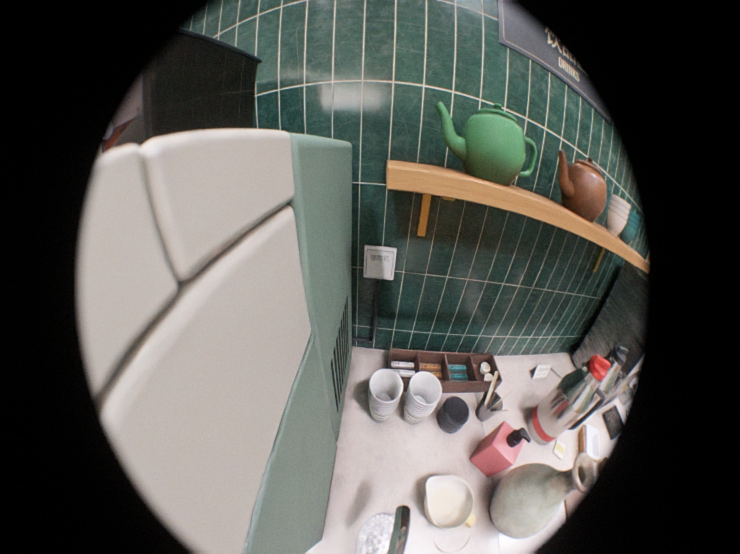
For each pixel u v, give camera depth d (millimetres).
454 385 533
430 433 467
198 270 58
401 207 437
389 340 667
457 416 442
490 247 454
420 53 261
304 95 327
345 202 325
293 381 154
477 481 347
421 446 441
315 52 276
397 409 527
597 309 485
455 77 275
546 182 337
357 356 671
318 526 232
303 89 320
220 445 61
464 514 272
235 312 79
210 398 60
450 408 461
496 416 480
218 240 65
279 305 123
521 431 288
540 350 631
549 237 404
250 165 77
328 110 343
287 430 137
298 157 128
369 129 358
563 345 607
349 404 536
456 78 276
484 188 224
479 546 214
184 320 50
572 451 307
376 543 260
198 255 55
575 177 227
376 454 429
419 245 480
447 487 344
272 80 307
